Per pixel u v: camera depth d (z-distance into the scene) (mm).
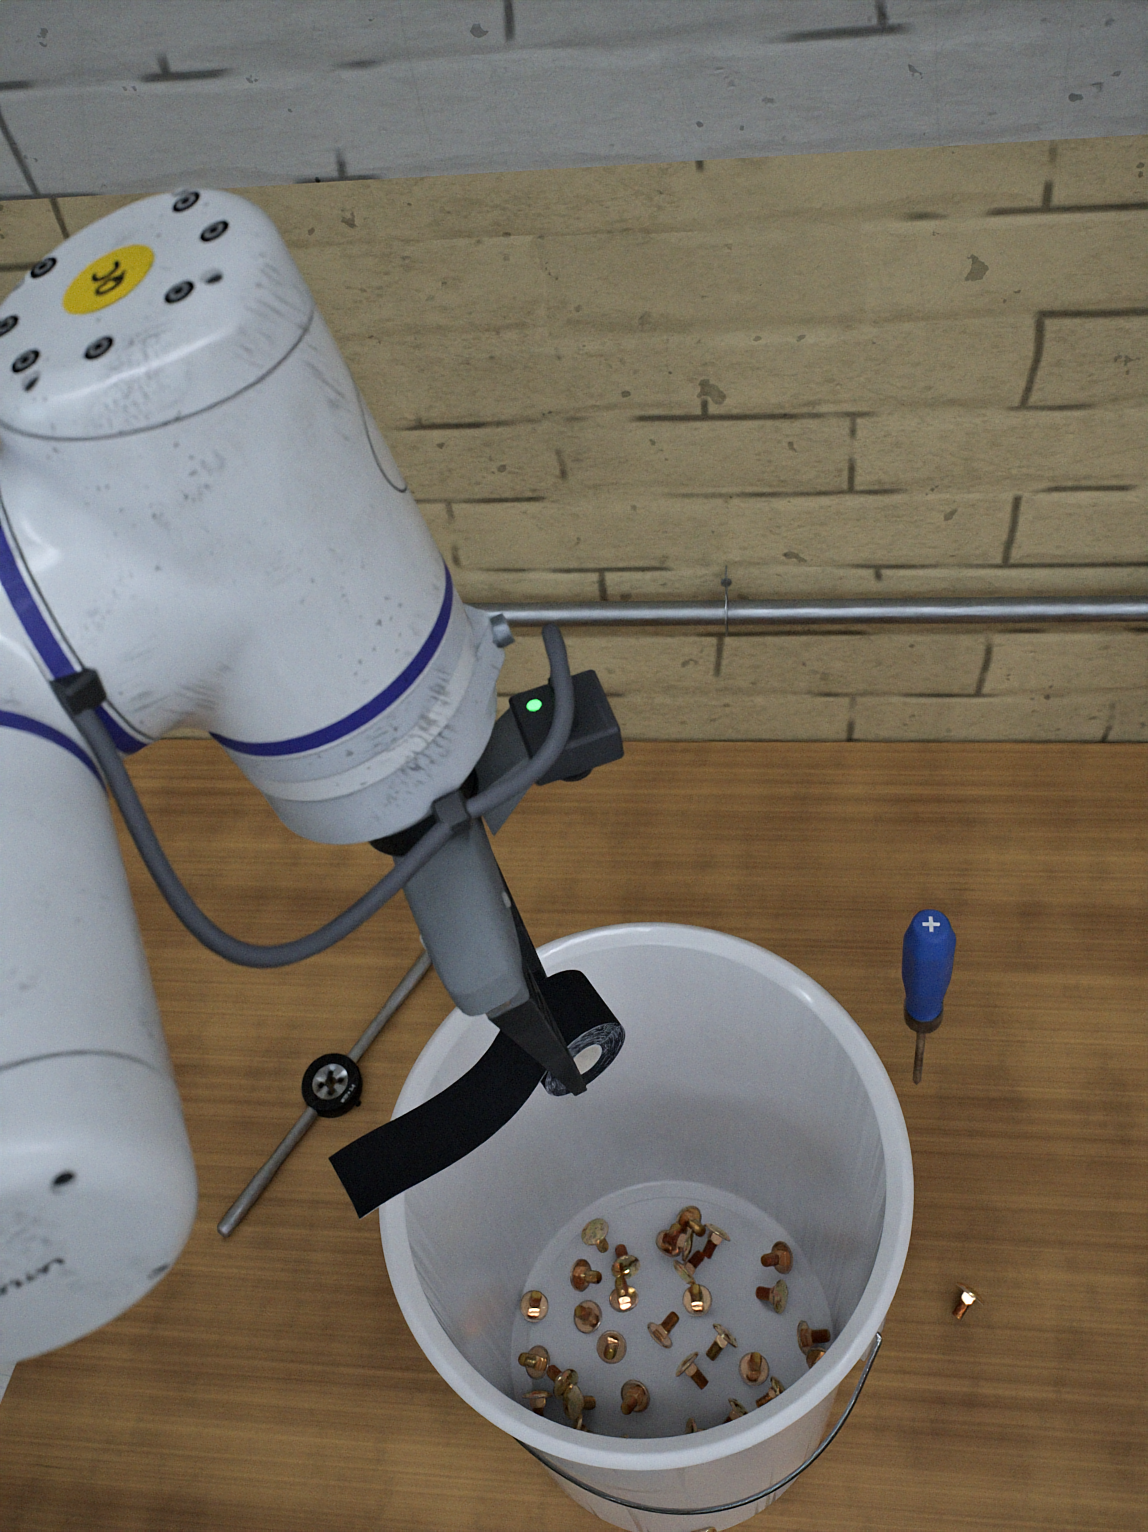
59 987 390
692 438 1064
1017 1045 1107
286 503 457
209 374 426
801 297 970
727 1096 984
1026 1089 1087
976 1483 948
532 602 1183
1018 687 1216
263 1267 1086
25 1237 373
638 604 1166
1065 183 894
